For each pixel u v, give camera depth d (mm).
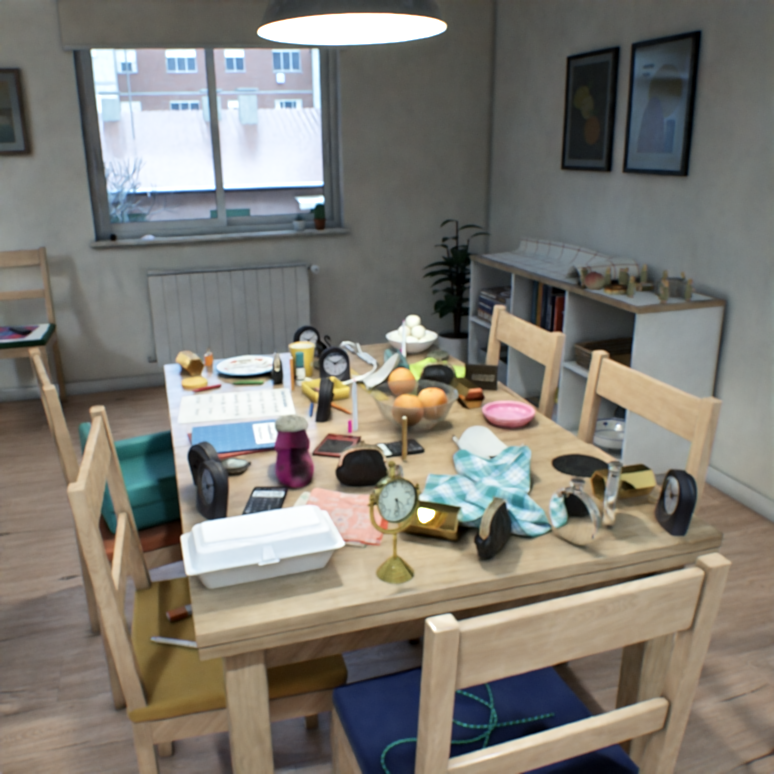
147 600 1572
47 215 4096
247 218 4516
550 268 3610
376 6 1325
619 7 3305
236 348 4494
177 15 3958
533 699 1264
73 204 4116
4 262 4030
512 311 3764
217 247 4400
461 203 4735
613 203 3520
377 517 1314
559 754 947
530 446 1619
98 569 1176
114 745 1797
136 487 1809
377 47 4308
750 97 2650
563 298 3514
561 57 3806
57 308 4258
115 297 4327
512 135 4396
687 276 3084
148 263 4320
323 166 4548
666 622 905
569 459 1546
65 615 2314
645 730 988
